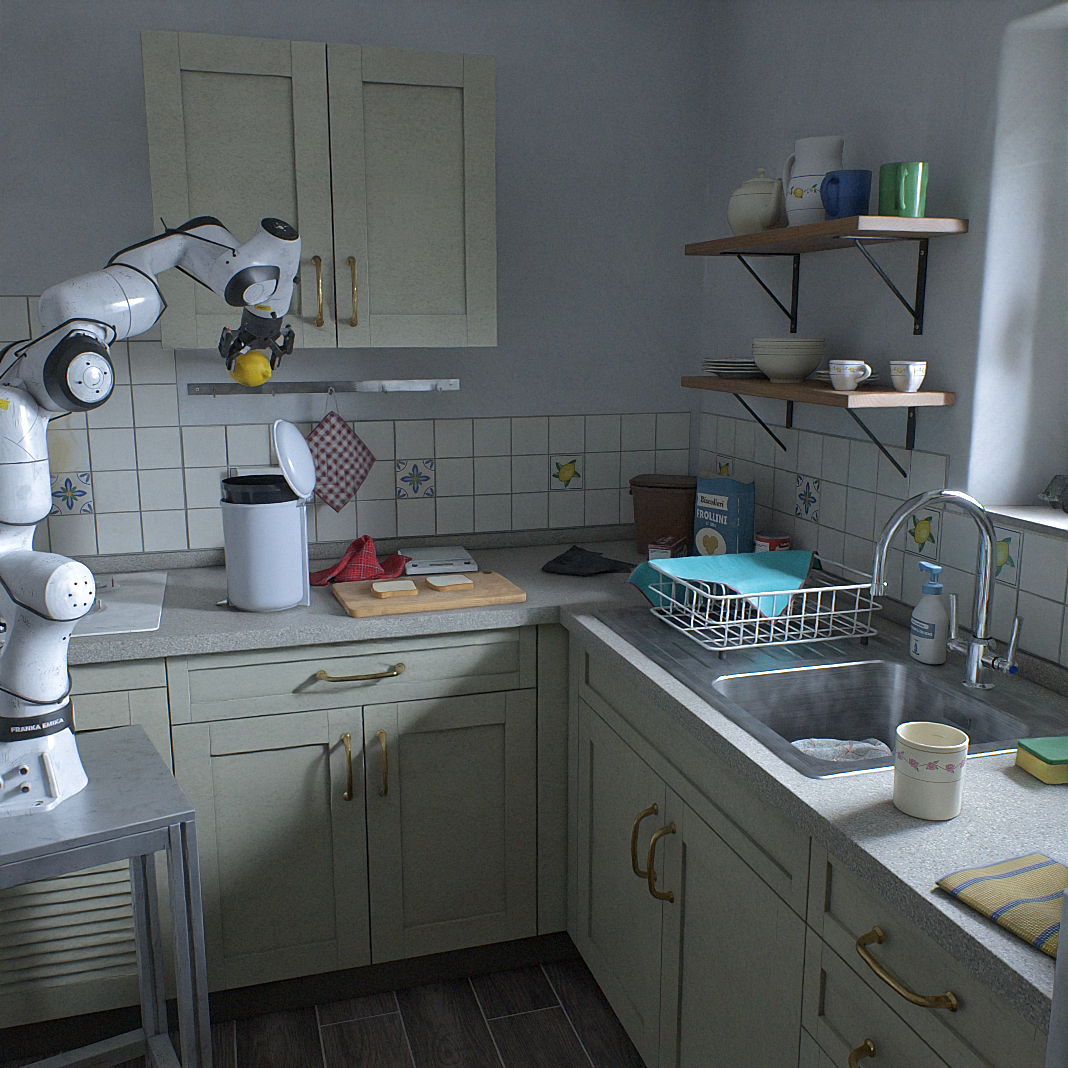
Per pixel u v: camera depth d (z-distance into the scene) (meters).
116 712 2.019
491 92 2.268
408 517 2.698
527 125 2.608
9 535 1.591
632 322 2.785
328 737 2.151
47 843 1.498
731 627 2.063
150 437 2.482
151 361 2.452
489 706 2.241
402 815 2.238
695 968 1.740
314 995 2.319
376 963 2.348
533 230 2.662
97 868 2.067
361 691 2.152
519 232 2.652
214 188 2.152
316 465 2.543
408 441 2.661
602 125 2.660
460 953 2.404
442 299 2.328
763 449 2.555
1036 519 1.753
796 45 2.333
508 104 2.587
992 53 1.758
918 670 1.791
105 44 2.316
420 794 2.241
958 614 1.908
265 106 2.151
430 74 2.225
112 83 2.333
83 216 2.366
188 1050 1.661
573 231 2.692
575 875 2.311
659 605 2.133
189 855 1.609
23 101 2.289
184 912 1.620
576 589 2.344
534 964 2.466
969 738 1.667
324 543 2.645
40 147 2.317
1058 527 1.684
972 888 1.077
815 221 2.045
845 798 1.310
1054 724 1.544
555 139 2.633
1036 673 1.721
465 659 2.213
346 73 2.177
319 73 2.162
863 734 1.849
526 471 2.767
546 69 2.597
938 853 1.174
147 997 2.002
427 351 2.643
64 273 2.374
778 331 2.474
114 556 2.502
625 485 2.856
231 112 2.135
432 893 2.293
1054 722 1.552
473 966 2.420
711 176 2.754
